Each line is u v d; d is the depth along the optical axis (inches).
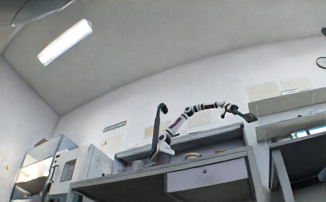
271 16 100.10
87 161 65.97
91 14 83.24
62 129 130.81
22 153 98.35
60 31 85.01
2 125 82.09
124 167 83.53
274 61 103.51
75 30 76.98
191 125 91.17
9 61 85.26
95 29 92.17
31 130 110.26
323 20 99.71
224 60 115.52
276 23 104.21
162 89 114.77
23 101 103.29
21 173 94.13
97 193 56.57
